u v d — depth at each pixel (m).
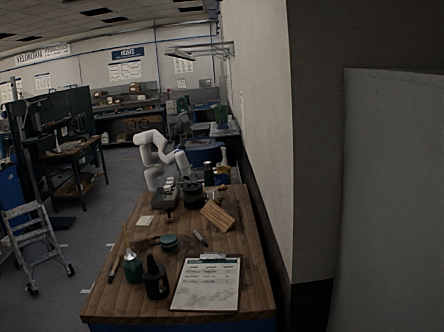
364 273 0.543
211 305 0.911
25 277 2.769
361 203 0.553
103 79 7.778
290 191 0.690
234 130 2.344
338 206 0.675
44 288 2.614
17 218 3.423
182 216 1.525
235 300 0.925
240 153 2.587
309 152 0.634
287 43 0.576
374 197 0.497
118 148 7.941
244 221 1.428
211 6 5.397
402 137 0.393
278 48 0.665
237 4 1.547
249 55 1.253
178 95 7.991
